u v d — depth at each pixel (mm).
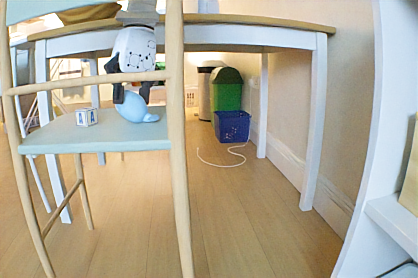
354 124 767
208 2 1000
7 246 672
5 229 767
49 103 783
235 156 1669
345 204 792
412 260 413
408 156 307
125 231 892
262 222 954
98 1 345
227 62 2835
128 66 509
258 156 1625
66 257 704
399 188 322
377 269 381
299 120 1201
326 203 925
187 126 2456
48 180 1267
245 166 1505
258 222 956
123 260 735
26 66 1147
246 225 940
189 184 1289
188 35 780
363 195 317
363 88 699
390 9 239
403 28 249
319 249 761
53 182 845
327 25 853
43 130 523
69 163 1531
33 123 2554
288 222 941
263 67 1470
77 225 895
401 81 270
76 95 3172
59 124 579
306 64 1078
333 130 905
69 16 729
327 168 955
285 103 1358
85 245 784
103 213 1000
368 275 381
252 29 796
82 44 741
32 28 3251
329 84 907
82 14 733
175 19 369
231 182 1306
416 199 252
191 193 1197
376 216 286
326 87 932
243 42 806
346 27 734
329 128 933
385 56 257
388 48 255
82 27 689
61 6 335
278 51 1221
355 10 659
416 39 255
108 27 730
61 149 419
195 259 760
